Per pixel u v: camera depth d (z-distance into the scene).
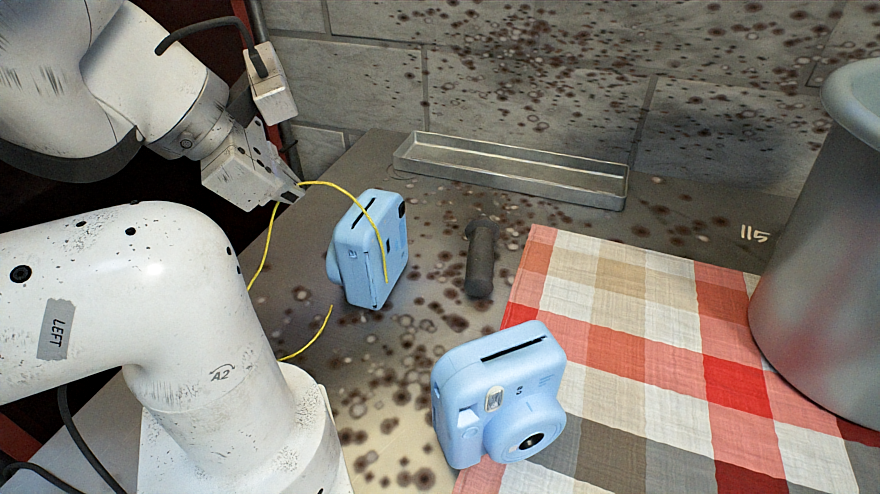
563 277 0.568
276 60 0.353
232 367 0.253
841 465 0.385
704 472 0.384
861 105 0.318
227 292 0.234
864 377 0.372
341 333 0.508
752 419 0.420
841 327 0.371
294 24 0.872
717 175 0.769
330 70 0.910
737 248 0.608
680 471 0.386
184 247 0.213
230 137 0.348
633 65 0.706
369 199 0.496
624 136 0.784
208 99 0.325
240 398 0.269
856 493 0.368
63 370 0.201
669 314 0.519
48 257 0.192
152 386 0.238
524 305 0.533
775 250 0.455
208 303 0.223
